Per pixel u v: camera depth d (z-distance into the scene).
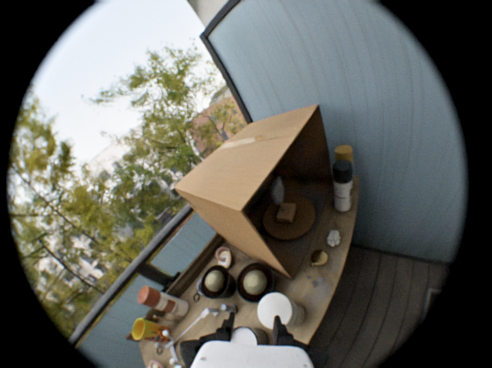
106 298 0.299
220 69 0.584
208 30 0.441
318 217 0.464
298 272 0.358
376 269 0.669
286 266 0.389
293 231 0.455
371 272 0.679
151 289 0.335
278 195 0.452
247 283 0.318
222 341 0.091
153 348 0.284
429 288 0.280
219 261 0.515
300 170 0.648
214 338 0.098
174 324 0.361
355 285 0.688
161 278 0.455
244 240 0.301
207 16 0.471
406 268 0.514
